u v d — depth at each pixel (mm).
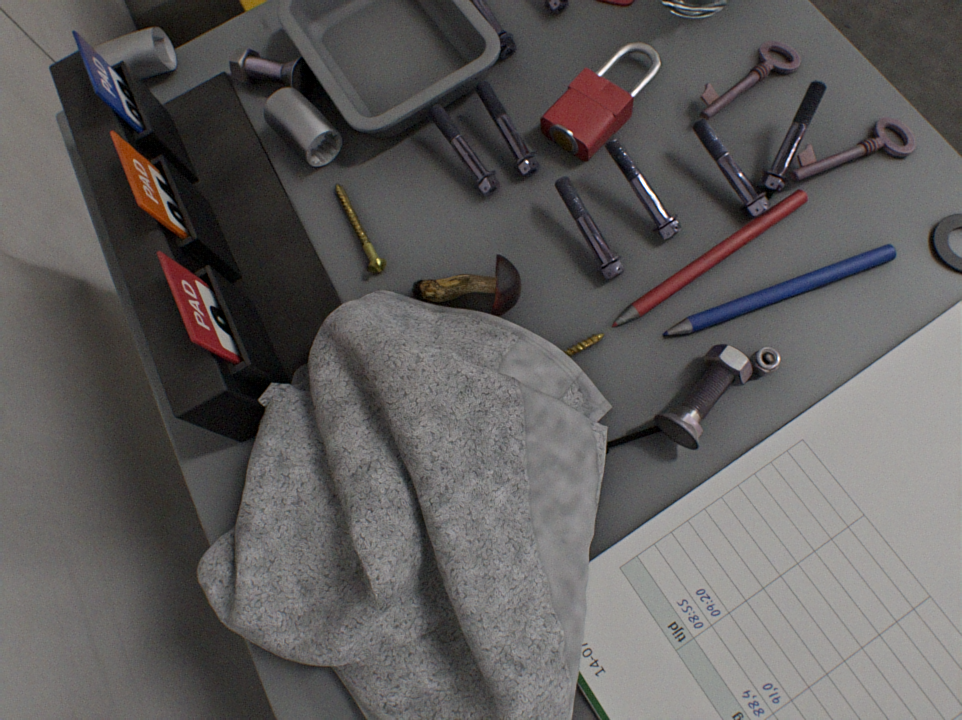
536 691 291
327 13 470
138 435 662
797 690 311
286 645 314
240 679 600
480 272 401
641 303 374
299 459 337
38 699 384
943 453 336
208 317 334
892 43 1454
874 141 388
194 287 338
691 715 313
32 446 500
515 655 292
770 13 436
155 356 331
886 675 308
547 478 326
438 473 300
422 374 309
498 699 290
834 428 346
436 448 303
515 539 315
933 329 356
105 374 662
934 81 1413
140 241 353
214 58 480
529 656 294
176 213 374
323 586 323
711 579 331
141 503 602
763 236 387
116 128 380
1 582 405
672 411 342
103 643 461
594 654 326
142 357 411
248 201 432
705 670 318
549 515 326
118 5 1668
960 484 330
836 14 1495
